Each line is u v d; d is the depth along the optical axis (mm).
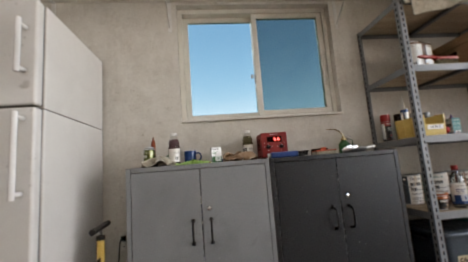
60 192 1233
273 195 1403
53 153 1197
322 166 1452
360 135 1981
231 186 1389
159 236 1319
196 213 1352
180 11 2055
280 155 1531
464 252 1506
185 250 1321
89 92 1610
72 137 1374
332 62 2096
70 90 1384
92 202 1558
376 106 2029
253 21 2110
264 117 1910
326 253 1385
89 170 1545
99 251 1298
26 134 1070
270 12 2128
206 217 1354
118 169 1780
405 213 1458
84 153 1496
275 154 1532
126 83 1870
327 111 2059
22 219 1023
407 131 1699
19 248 1008
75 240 1341
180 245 1322
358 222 1425
